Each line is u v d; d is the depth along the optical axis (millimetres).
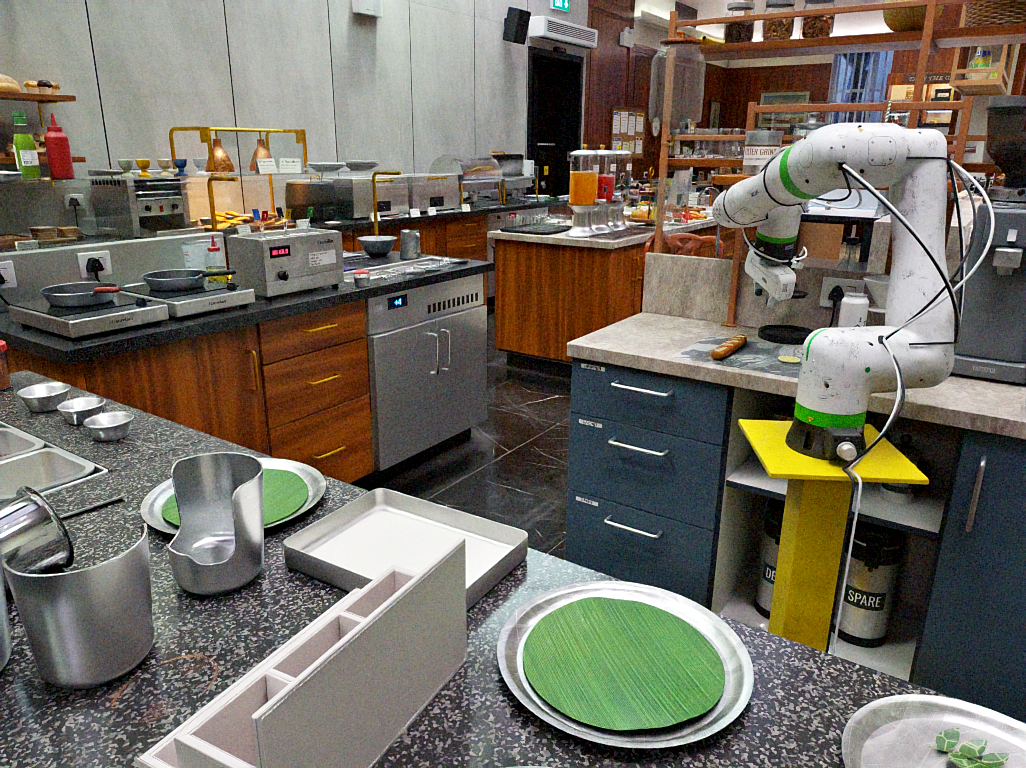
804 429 1503
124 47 4466
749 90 12656
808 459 1482
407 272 3128
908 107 1918
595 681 767
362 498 1104
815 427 1483
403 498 1111
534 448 3682
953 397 1670
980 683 1717
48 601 702
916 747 687
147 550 774
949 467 2071
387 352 3060
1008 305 1741
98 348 2061
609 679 770
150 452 1340
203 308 2382
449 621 756
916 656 1804
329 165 3354
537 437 3821
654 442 2046
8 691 754
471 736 701
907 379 1465
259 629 854
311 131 5720
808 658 812
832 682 776
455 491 3218
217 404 2451
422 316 3238
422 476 3361
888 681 778
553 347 4792
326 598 913
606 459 2150
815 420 1480
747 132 2042
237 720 628
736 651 801
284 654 674
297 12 5427
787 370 1860
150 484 1215
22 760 670
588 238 4512
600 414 2123
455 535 1051
